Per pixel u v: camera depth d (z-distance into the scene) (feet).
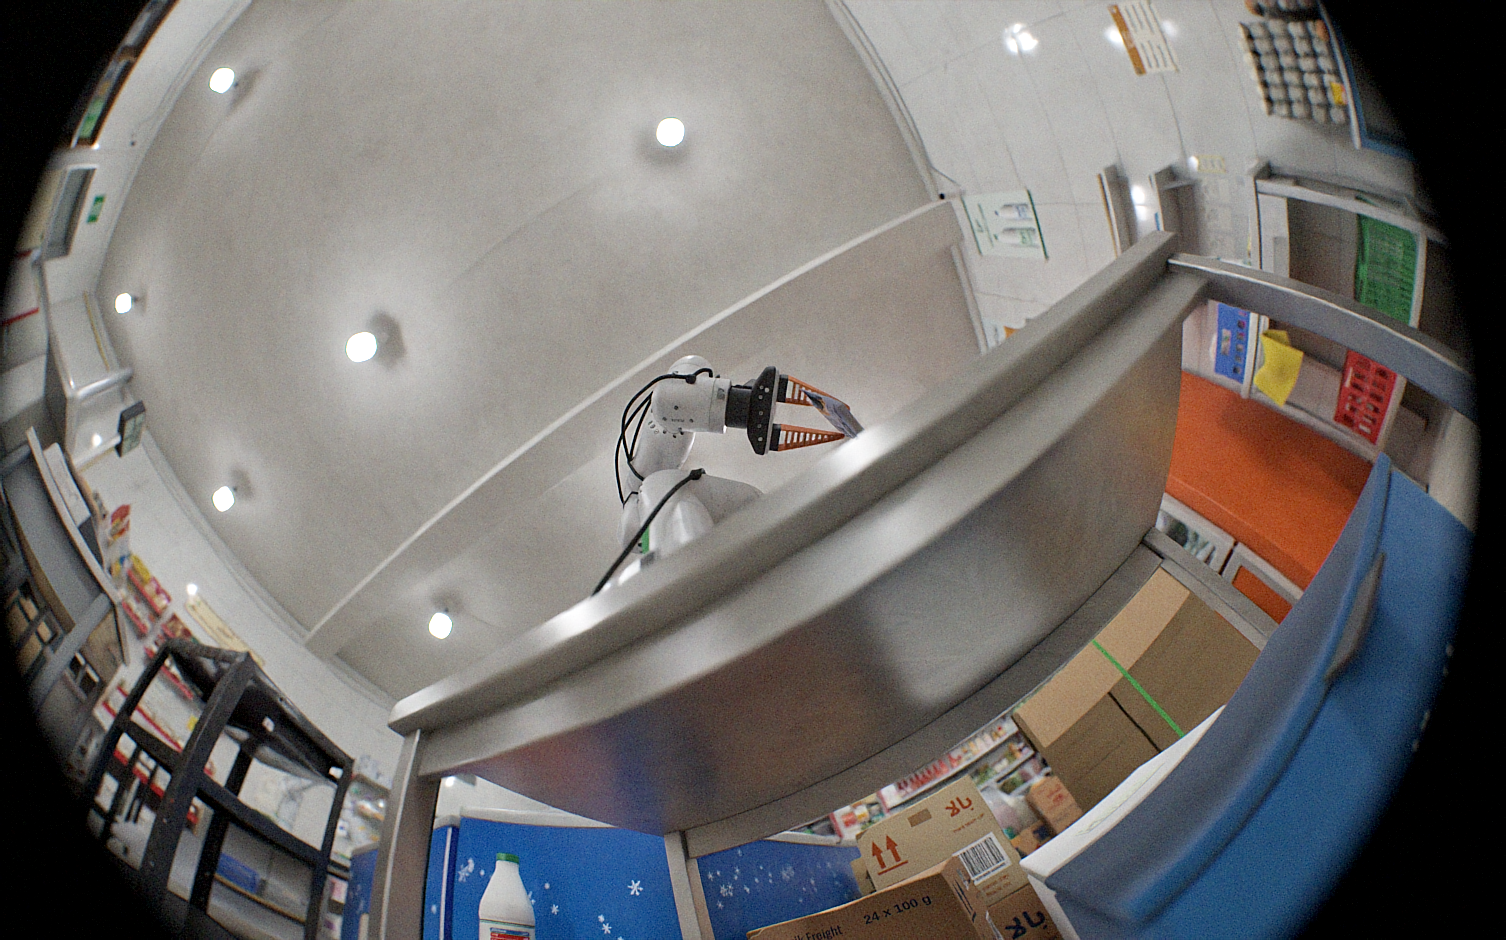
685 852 1.257
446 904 1.313
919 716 1.256
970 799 1.869
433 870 1.569
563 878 1.489
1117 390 0.587
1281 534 1.679
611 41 5.030
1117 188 3.426
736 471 9.488
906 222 7.230
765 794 1.290
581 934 1.137
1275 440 2.179
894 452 0.695
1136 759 1.767
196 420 5.025
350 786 6.463
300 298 5.358
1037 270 6.173
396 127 4.644
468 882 1.513
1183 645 2.003
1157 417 0.922
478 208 5.953
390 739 9.147
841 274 7.463
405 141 4.859
